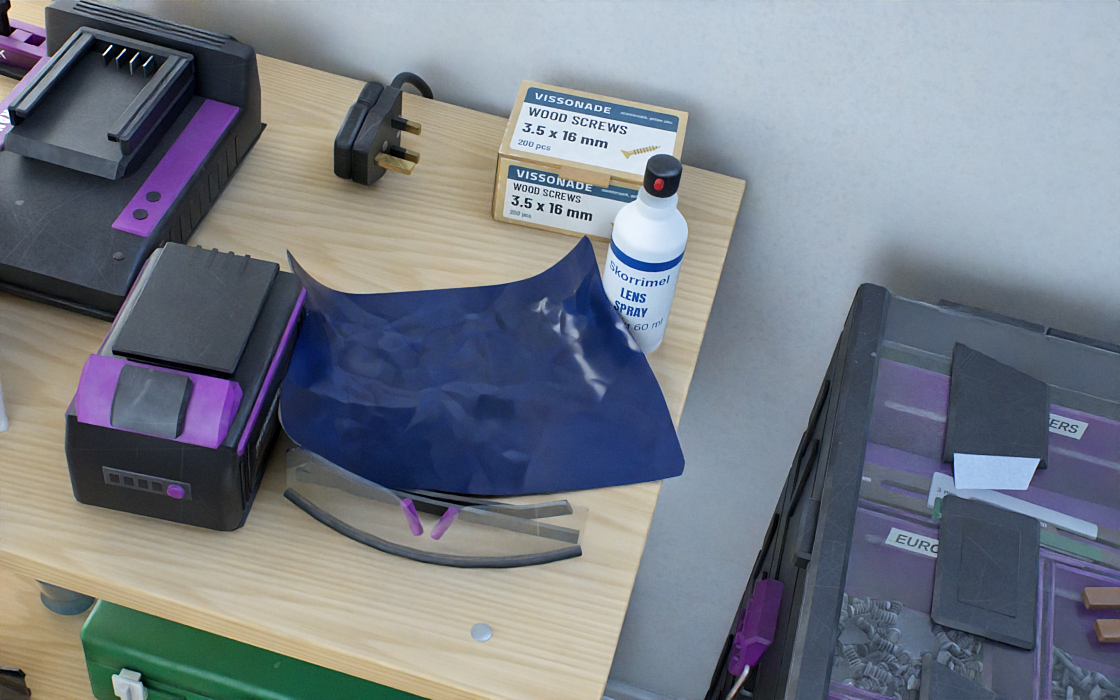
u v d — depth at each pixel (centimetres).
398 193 85.9
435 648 65.1
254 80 83.1
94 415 63.8
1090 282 91.8
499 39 90.9
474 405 75.1
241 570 66.8
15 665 108.1
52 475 69.3
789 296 99.1
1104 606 69.5
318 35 94.4
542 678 64.7
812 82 87.1
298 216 83.6
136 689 101.1
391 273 81.2
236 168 83.9
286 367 71.1
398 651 64.8
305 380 72.1
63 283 74.2
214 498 65.4
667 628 129.7
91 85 79.8
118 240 74.6
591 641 66.3
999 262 92.6
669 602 127.0
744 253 97.6
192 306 67.7
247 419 65.4
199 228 82.0
